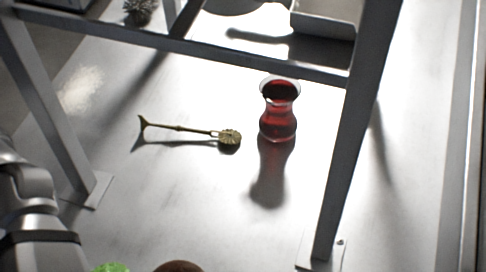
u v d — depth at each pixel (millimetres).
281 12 916
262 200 685
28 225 504
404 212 672
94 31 447
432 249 641
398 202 681
